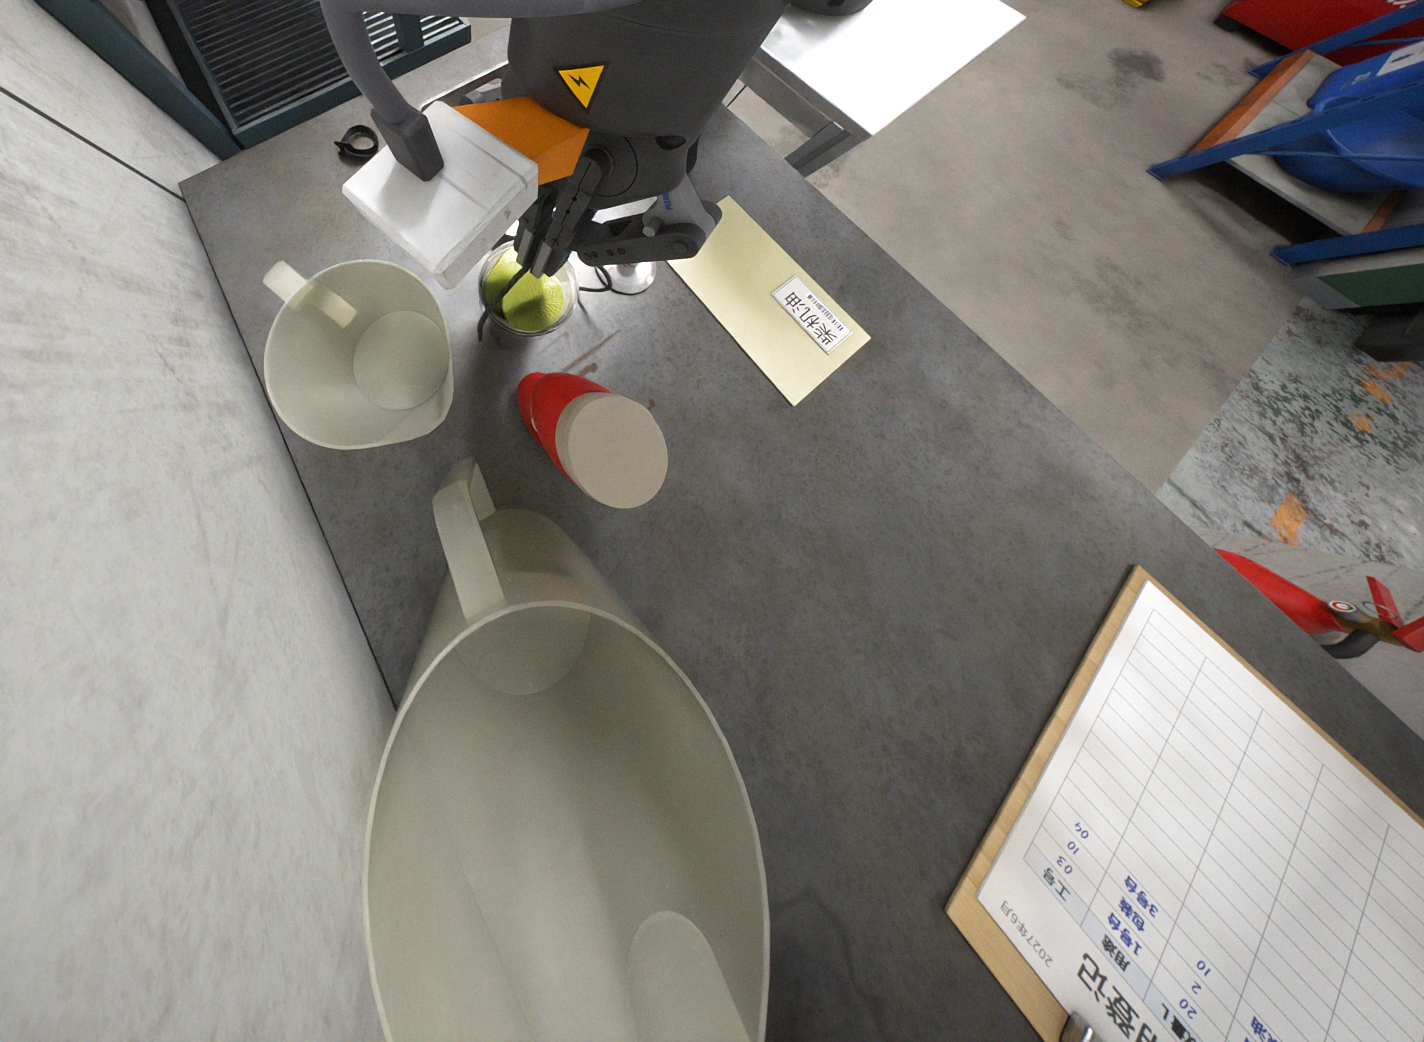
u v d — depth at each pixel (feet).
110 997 0.376
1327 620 2.085
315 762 0.706
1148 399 3.688
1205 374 3.774
